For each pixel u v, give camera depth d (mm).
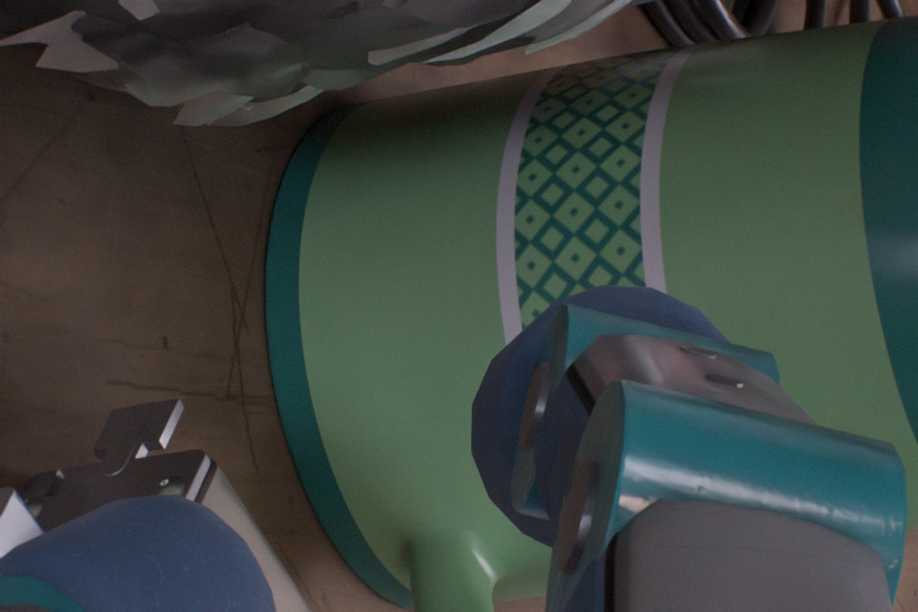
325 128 403
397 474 378
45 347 332
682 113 365
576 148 369
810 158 350
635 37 548
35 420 327
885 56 357
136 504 174
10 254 328
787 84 361
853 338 345
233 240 380
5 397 322
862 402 349
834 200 346
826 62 362
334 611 390
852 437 122
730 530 113
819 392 350
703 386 129
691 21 555
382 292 375
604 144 367
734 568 110
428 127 389
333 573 391
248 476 373
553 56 504
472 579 376
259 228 388
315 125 407
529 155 372
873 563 114
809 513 117
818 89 357
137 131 361
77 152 346
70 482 319
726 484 117
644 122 367
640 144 364
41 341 331
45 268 335
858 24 374
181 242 367
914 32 362
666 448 117
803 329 348
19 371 326
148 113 364
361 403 377
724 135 359
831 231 346
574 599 116
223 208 379
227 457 369
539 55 498
